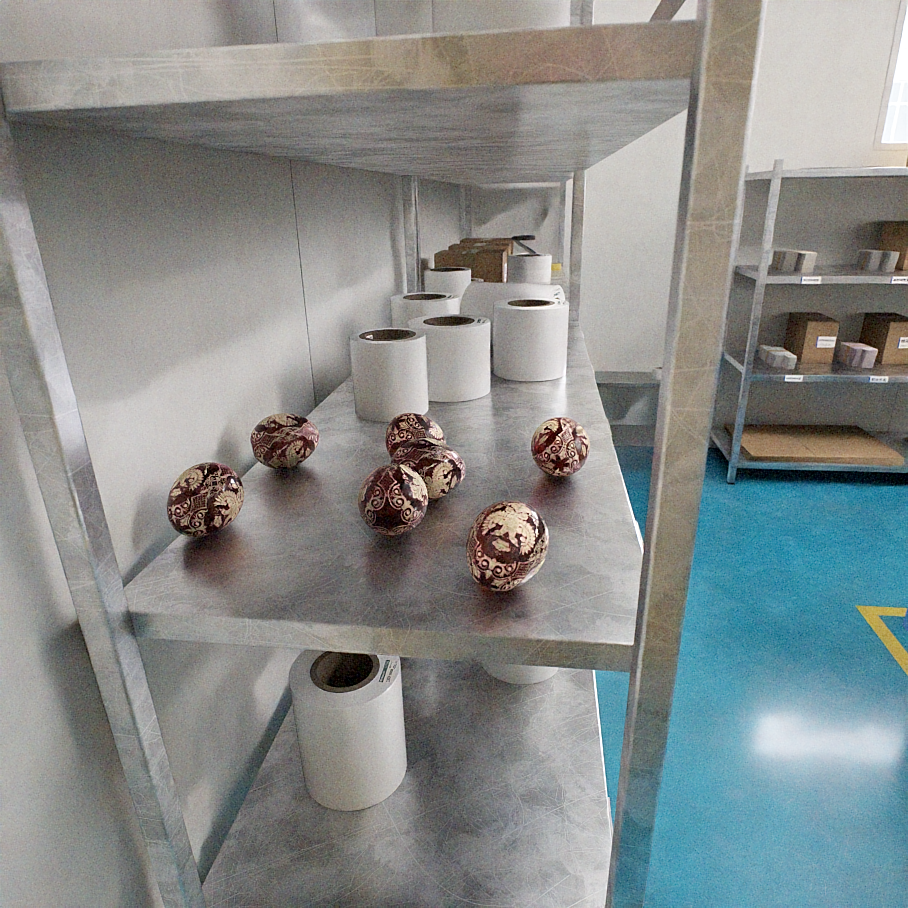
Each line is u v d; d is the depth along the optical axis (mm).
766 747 1619
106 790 642
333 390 1329
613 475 825
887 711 1718
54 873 571
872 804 1457
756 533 2637
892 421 3384
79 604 539
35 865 549
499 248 2507
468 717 1014
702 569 2395
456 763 931
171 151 724
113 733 593
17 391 469
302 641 560
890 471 2952
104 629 545
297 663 873
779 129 2957
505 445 933
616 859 569
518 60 374
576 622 543
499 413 1071
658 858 1354
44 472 493
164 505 732
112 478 640
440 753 949
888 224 2952
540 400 1134
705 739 1648
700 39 341
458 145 800
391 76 386
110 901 651
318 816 855
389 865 789
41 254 539
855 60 2818
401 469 674
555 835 822
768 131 2966
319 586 603
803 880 1300
